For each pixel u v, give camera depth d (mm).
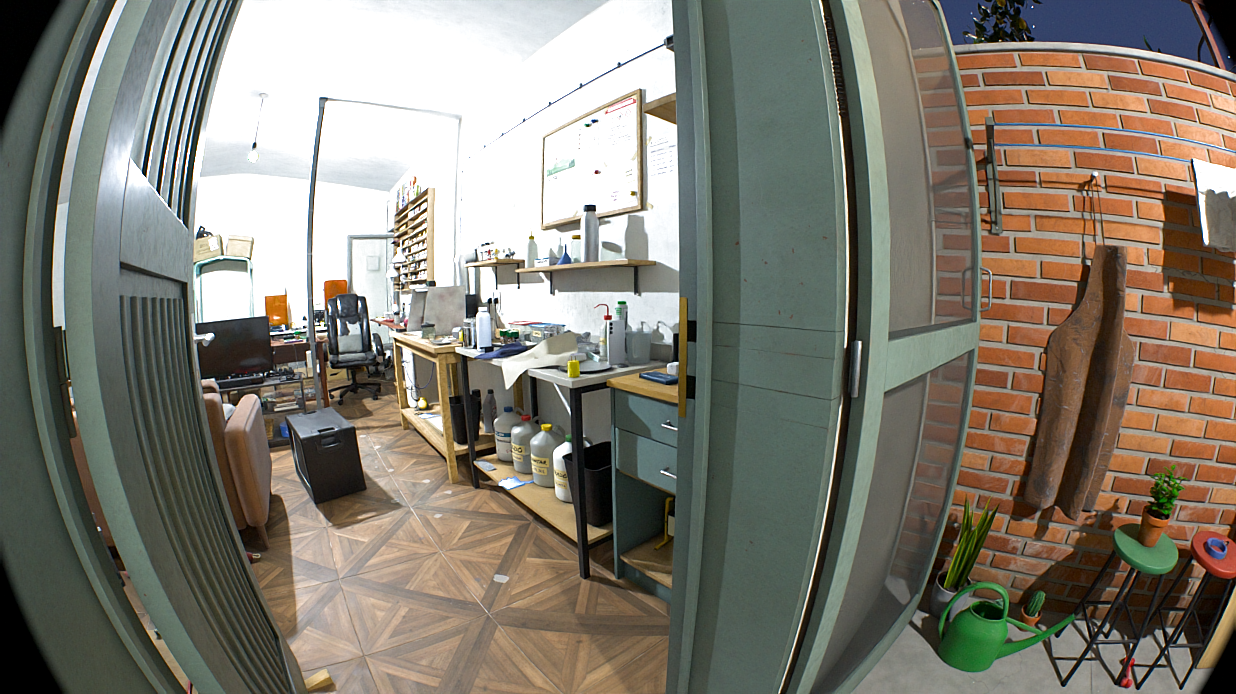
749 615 590
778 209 509
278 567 1226
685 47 575
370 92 2572
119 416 197
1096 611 640
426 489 2167
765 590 567
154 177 322
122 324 236
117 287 209
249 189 3948
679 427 671
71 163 1158
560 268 1936
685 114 596
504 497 2153
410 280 4261
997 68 862
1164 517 421
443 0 1656
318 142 2569
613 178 1841
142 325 317
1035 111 801
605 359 1760
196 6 262
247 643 436
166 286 447
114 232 190
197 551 372
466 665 995
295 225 4534
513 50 2231
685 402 657
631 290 1843
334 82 2311
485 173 2841
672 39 607
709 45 543
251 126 2661
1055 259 862
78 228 125
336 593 1189
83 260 136
